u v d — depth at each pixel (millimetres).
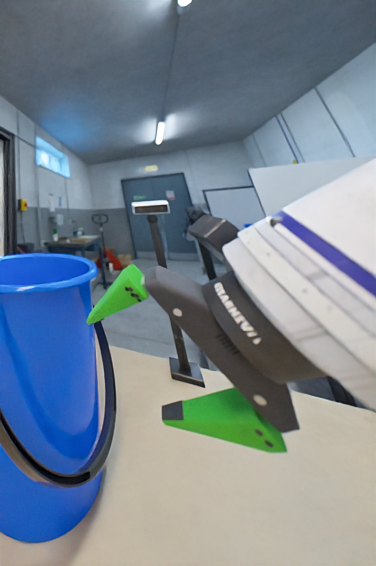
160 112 3249
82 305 318
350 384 100
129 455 307
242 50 2046
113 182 6010
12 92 2547
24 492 239
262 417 152
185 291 165
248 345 133
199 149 5171
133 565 211
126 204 5773
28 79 2322
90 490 258
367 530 226
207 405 176
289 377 126
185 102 2983
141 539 227
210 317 153
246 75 2437
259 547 218
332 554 212
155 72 2307
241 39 1911
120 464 296
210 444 316
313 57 2192
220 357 153
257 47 2016
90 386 296
